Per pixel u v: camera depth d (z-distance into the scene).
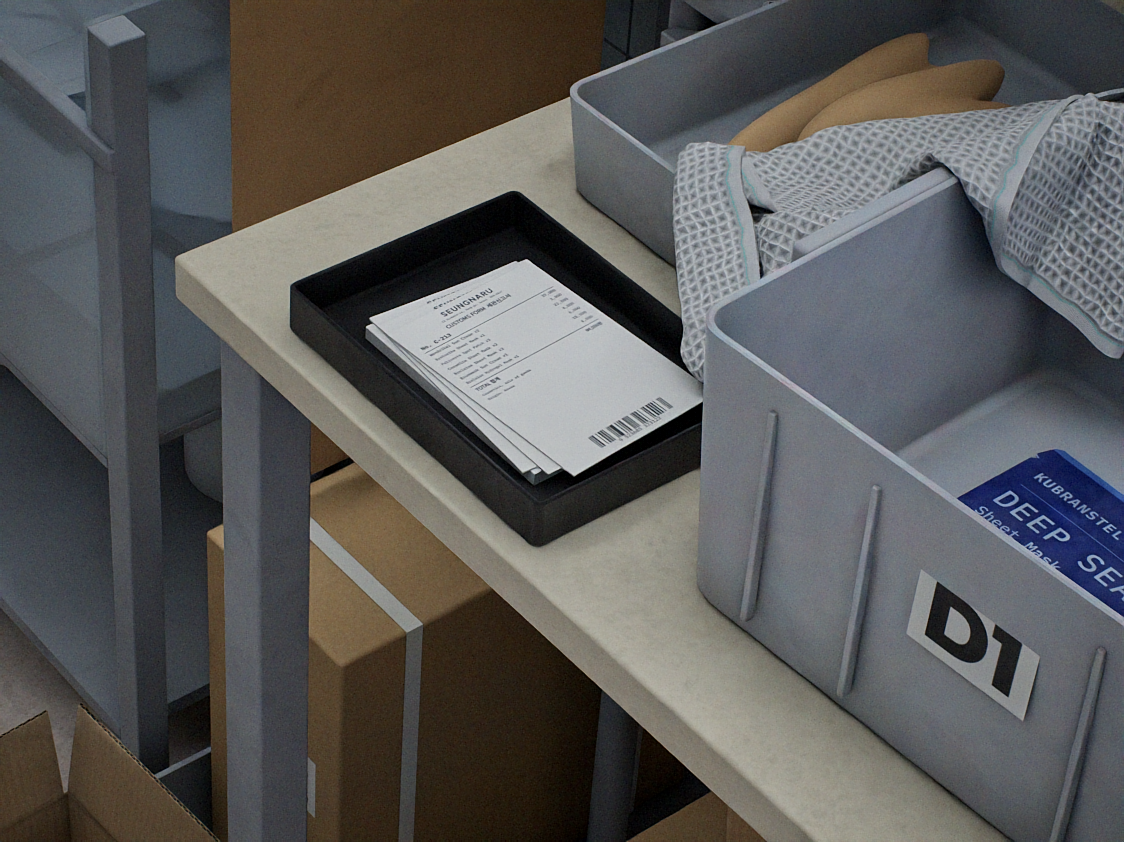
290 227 1.656
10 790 2.282
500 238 1.654
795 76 1.785
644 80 1.697
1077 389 1.577
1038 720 1.267
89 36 1.989
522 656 2.270
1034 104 1.637
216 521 2.625
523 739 2.336
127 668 2.358
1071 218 1.510
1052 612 1.227
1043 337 1.572
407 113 2.100
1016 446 1.538
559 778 2.405
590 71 2.209
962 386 1.536
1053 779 1.277
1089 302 1.502
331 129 2.057
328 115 2.048
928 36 1.846
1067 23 1.792
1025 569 1.229
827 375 1.437
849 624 1.335
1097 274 1.499
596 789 2.370
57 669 2.487
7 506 2.623
